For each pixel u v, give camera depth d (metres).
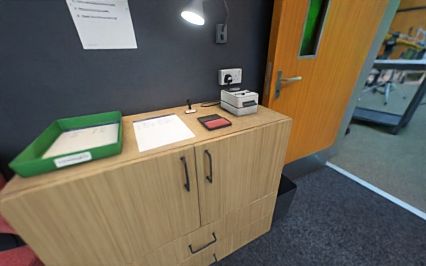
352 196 1.439
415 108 2.417
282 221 1.246
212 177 0.679
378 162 1.836
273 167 0.849
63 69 0.695
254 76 1.137
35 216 0.441
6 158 0.732
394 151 2.012
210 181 0.629
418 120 2.756
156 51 0.816
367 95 4.107
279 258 1.036
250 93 0.807
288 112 1.184
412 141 2.201
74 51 0.688
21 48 0.627
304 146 1.464
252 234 1.041
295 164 1.516
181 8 0.792
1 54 0.613
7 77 0.640
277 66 0.974
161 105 0.933
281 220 1.253
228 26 0.924
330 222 1.236
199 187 0.668
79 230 0.511
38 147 0.548
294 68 1.041
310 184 1.566
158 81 0.875
